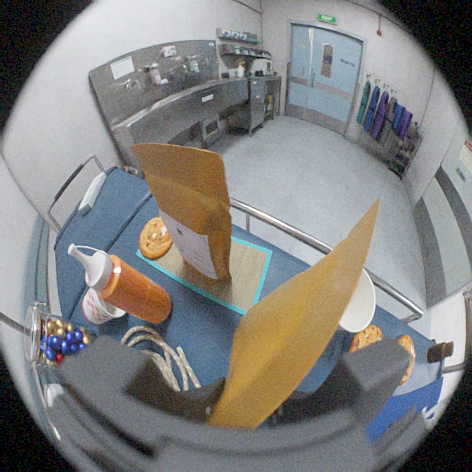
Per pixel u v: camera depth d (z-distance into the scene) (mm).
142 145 119
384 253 1037
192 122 1111
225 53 1240
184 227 162
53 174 489
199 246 169
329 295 58
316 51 1373
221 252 178
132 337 220
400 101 872
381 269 968
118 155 1032
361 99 1513
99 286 110
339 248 87
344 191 1471
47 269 364
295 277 126
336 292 52
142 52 578
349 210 1324
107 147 890
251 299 246
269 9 933
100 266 113
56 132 367
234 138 2216
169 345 216
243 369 68
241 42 1377
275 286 257
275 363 53
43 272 304
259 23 1262
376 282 237
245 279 265
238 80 1268
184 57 936
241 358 78
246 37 1294
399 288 839
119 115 798
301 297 84
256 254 287
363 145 2139
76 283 279
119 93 677
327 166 1727
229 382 67
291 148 1969
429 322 531
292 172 1655
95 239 354
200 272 236
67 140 500
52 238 554
